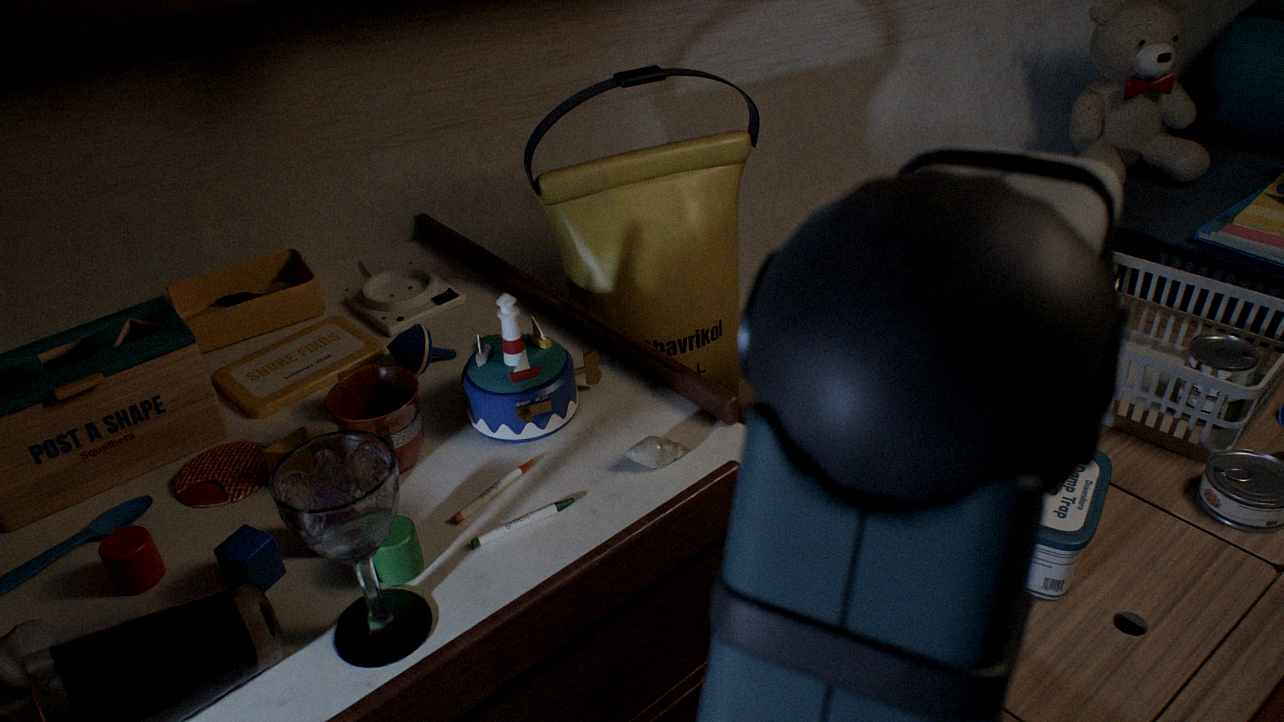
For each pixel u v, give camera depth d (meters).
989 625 0.244
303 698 0.685
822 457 0.254
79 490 0.872
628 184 1.051
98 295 1.128
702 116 1.323
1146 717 0.823
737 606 0.272
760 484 0.264
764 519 0.265
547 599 0.716
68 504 0.871
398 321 1.066
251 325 1.074
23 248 1.086
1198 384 1.089
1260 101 1.376
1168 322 1.210
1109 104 1.346
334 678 0.697
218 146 1.131
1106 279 0.248
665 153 1.047
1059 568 0.900
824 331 0.243
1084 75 1.491
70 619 0.763
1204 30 1.524
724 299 1.091
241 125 1.134
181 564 0.803
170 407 0.890
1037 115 1.483
